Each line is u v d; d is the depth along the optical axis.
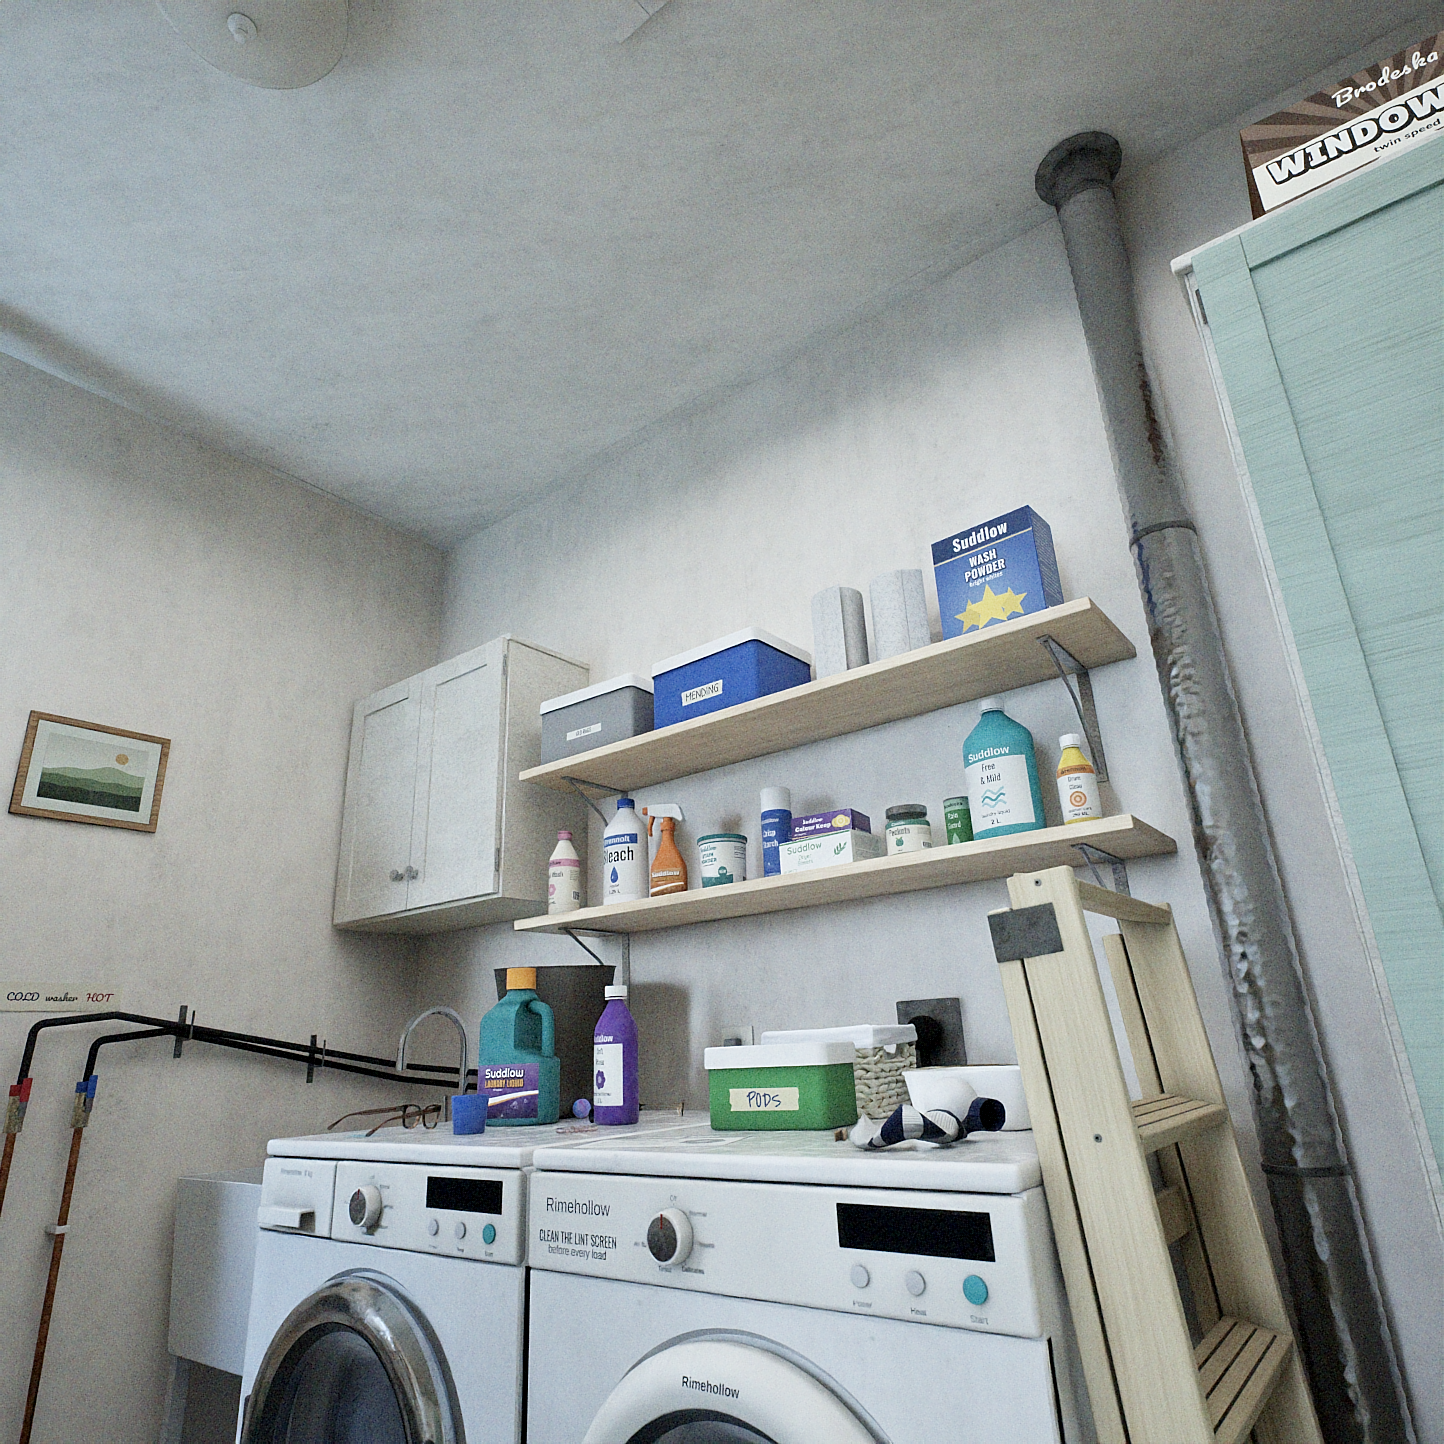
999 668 1.719
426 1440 1.198
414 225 1.986
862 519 2.157
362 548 2.975
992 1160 0.921
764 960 2.031
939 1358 0.884
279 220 1.960
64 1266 1.950
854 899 1.924
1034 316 2.003
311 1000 2.498
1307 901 1.444
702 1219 1.073
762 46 1.663
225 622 2.558
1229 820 1.416
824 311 2.268
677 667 2.076
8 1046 1.963
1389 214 1.130
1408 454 1.056
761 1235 1.022
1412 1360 1.247
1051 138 1.858
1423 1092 0.911
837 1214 0.974
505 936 2.570
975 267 2.131
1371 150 1.319
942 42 1.670
